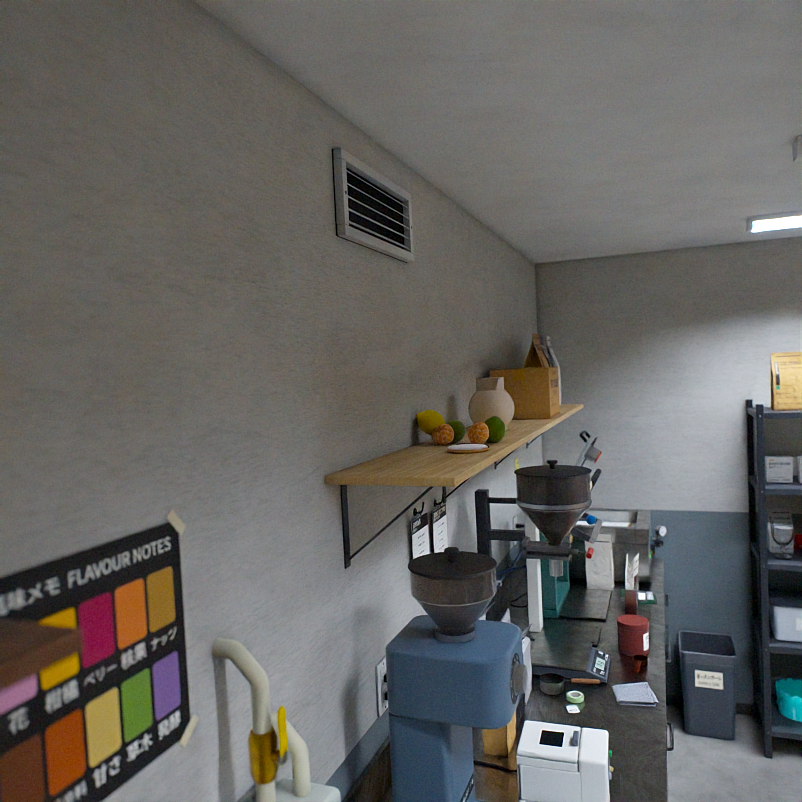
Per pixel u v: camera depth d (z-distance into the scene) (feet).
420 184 6.282
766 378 10.801
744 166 6.507
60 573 2.418
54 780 2.369
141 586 2.789
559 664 6.660
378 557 5.109
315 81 4.179
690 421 11.248
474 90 4.429
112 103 2.725
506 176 6.458
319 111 4.418
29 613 2.296
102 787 2.567
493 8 3.431
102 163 2.666
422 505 5.841
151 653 2.831
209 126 3.317
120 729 2.660
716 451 11.130
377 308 5.233
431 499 6.311
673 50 3.993
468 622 4.421
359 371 4.886
